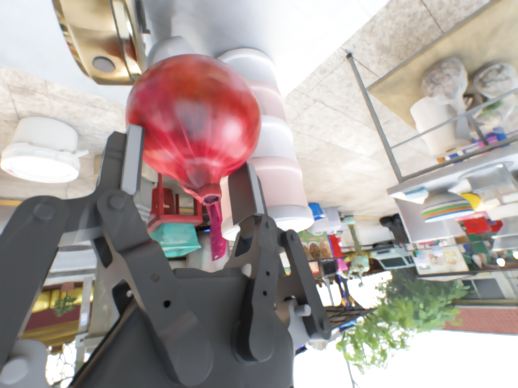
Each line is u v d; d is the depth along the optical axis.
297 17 0.206
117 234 0.077
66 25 0.123
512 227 0.668
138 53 0.144
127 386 0.062
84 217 0.078
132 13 0.132
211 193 0.116
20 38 0.190
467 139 1.024
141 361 0.066
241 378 0.081
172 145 0.111
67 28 0.124
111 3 0.124
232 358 0.083
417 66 0.933
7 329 0.054
